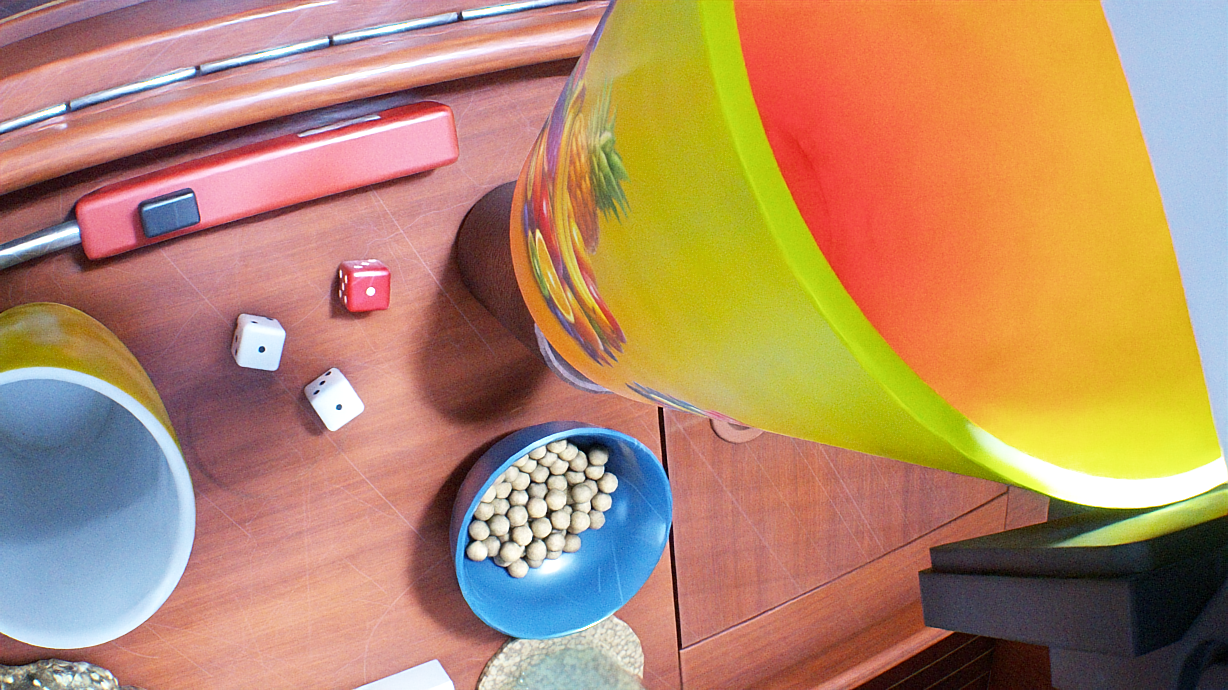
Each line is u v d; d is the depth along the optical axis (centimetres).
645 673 53.0
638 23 9.3
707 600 53.4
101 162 30.9
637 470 45.1
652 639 52.4
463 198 40.5
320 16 37.3
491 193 40.2
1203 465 8.3
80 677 36.8
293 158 34.8
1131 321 12.2
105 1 67.2
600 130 11.1
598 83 11.1
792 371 9.0
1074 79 13.8
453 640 46.6
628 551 46.2
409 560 44.2
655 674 53.3
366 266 38.2
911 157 18.0
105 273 34.6
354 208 38.5
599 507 45.9
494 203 39.3
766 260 7.8
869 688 186.9
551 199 14.5
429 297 41.1
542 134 16.4
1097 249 13.5
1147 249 12.5
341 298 38.7
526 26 37.0
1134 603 5.8
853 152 19.5
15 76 32.3
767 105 20.6
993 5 14.3
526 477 44.1
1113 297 12.8
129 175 34.0
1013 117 15.3
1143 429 10.0
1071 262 14.0
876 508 57.5
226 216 34.4
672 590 52.0
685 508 50.7
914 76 16.8
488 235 38.2
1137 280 12.5
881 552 59.0
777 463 52.7
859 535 57.5
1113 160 13.4
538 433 41.5
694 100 7.9
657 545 45.3
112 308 35.1
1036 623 7.1
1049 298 14.1
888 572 59.9
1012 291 15.1
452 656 46.8
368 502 42.5
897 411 7.8
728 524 52.3
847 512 56.4
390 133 36.1
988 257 16.0
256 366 36.8
